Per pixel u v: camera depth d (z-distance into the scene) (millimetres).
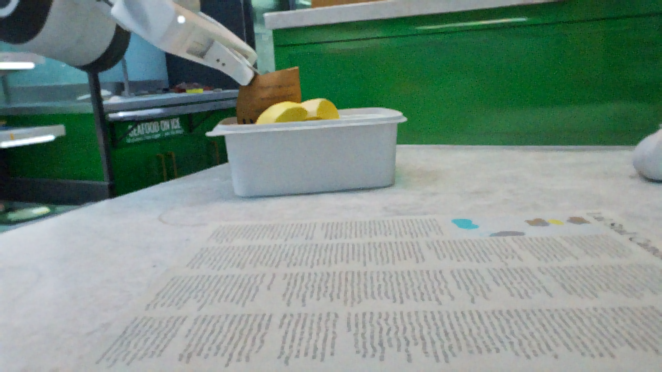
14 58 1798
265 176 463
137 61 3115
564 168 519
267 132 453
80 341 221
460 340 203
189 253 321
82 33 567
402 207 406
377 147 468
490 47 644
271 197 463
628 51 588
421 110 696
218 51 500
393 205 413
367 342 205
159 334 221
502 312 224
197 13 545
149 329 226
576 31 602
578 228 331
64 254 337
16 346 220
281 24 737
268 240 338
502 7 628
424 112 695
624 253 285
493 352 194
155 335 220
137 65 3116
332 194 462
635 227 327
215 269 292
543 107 636
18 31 515
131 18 439
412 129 707
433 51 672
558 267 270
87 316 244
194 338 216
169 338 217
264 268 289
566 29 607
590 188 433
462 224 352
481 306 231
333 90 739
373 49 703
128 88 2832
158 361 199
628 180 454
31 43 529
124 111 2152
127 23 440
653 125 595
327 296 249
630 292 237
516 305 230
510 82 644
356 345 203
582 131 624
